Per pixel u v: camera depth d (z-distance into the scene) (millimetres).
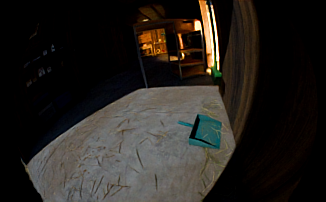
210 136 663
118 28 2882
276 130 189
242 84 475
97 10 1950
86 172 507
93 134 858
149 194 406
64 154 632
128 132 832
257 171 243
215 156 532
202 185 407
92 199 346
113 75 3274
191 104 1037
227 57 690
